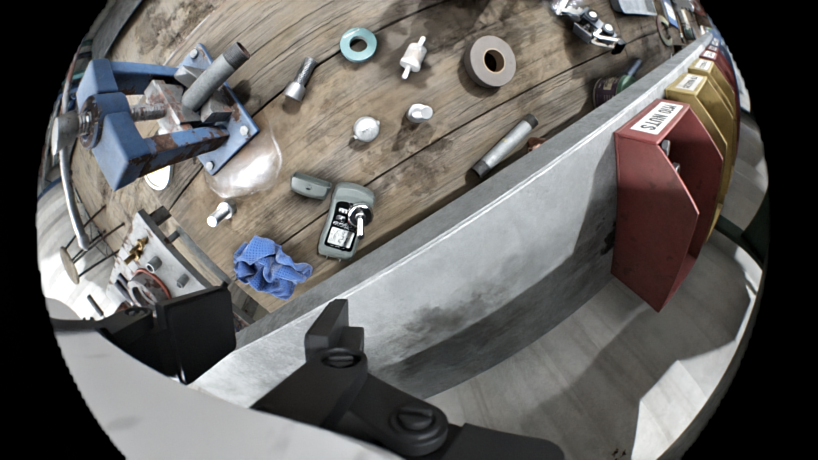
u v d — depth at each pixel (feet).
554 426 0.510
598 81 1.184
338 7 0.831
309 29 0.855
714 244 0.497
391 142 1.189
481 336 0.664
